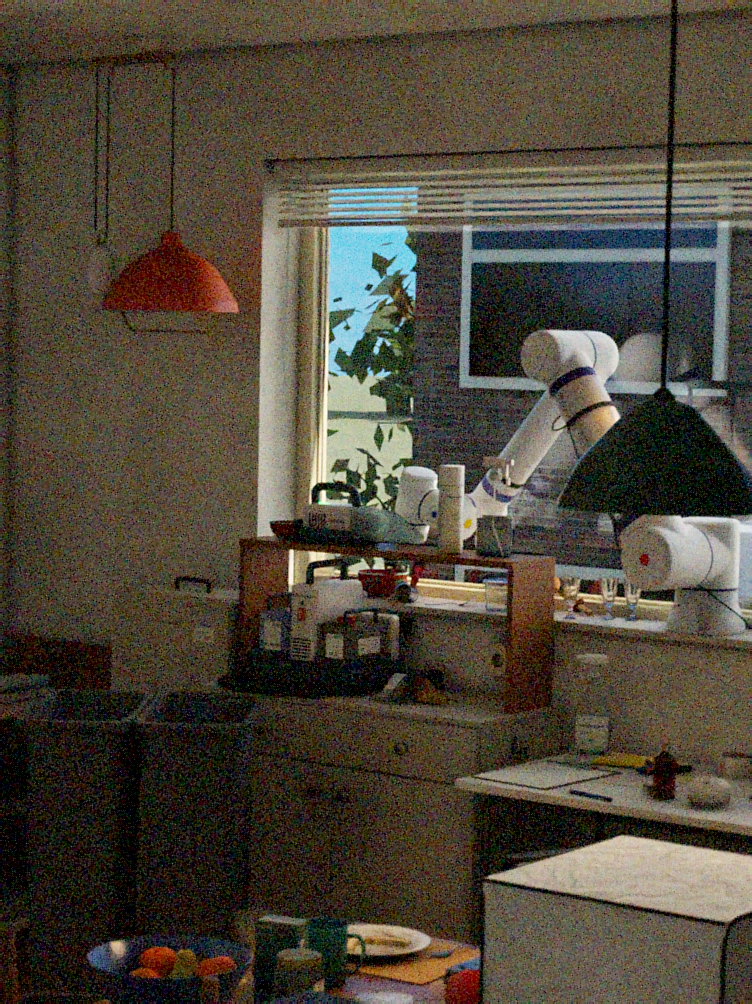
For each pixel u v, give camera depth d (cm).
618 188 602.6
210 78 676.8
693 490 363.3
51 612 724.6
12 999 341.9
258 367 670.7
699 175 589.9
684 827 524.8
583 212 609.8
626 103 594.6
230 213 674.5
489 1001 302.4
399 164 640.9
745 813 524.1
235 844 560.7
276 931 363.3
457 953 397.6
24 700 695.8
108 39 657.3
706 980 283.1
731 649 583.3
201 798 555.7
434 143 630.6
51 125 715.6
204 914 558.6
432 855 591.7
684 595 589.3
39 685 701.5
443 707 603.0
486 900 302.0
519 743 598.1
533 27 610.2
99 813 557.1
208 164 678.7
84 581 715.6
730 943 282.9
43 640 724.0
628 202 602.2
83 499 714.3
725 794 528.9
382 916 602.1
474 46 621.5
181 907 558.5
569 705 612.6
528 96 612.1
